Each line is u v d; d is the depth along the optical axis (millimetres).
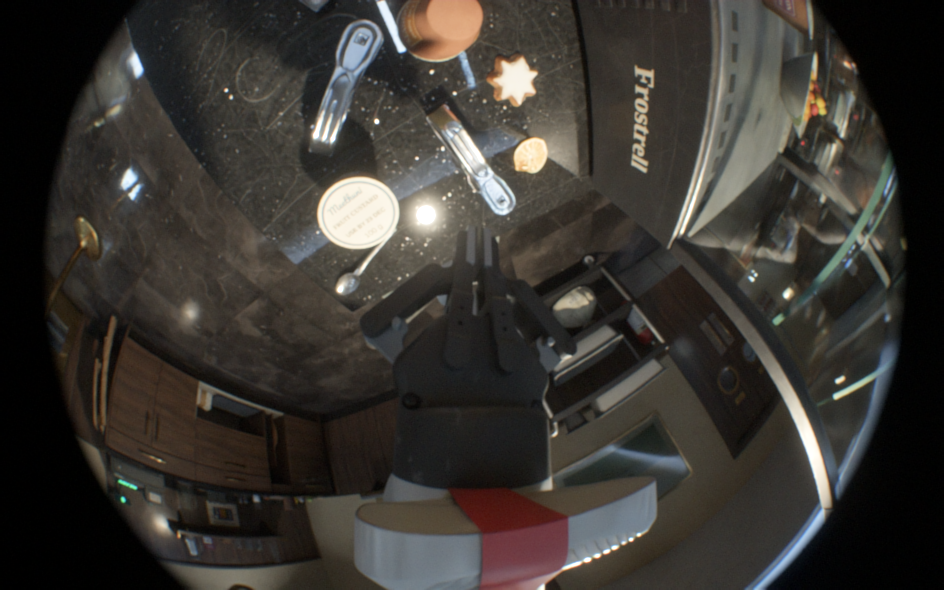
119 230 331
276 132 170
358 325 1390
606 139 265
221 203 630
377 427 1963
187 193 519
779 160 249
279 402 1709
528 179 323
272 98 147
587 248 1727
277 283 976
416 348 118
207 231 654
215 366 1115
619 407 1552
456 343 116
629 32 134
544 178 331
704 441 1098
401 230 307
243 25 83
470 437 78
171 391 712
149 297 592
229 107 128
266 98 144
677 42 102
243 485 834
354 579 932
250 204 200
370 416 2046
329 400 1957
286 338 1230
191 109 103
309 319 1207
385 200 210
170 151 385
